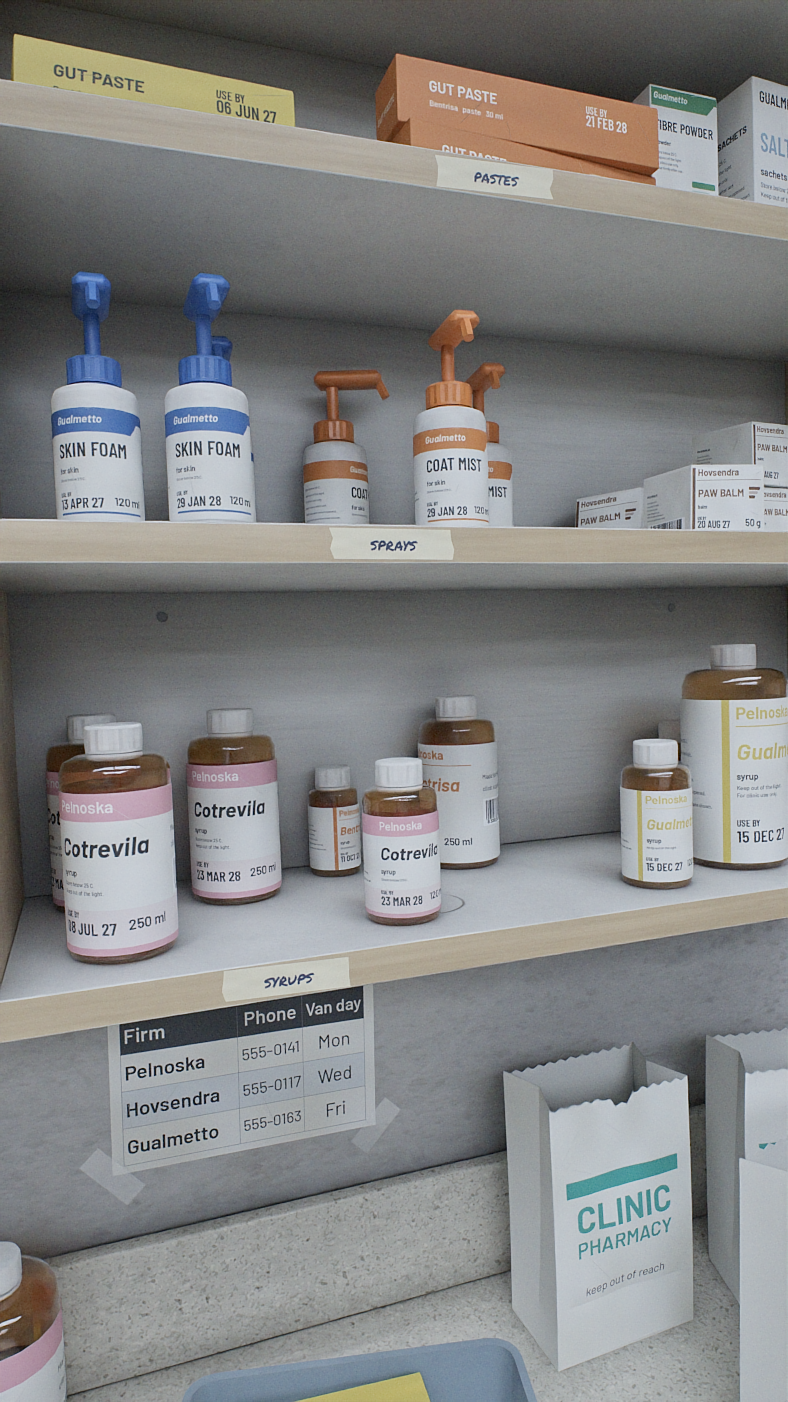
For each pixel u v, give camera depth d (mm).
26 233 541
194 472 501
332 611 712
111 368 507
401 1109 759
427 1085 766
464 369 740
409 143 541
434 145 546
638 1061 749
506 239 570
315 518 654
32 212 516
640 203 549
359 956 511
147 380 658
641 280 642
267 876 616
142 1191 691
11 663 637
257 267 599
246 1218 700
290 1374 613
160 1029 689
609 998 822
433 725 686
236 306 665
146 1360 674
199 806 607
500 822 769
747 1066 776
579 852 731
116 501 500
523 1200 711
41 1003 456
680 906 581
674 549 568
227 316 675
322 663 711
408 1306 737
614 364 786
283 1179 728
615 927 566
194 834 614
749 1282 587
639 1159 688
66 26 630
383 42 676
